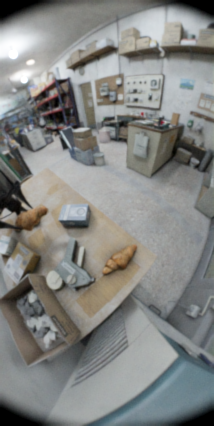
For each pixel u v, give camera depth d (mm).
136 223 1327
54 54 1294
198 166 2016
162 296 832
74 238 440
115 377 75
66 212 447
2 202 201
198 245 1079
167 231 1232
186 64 671
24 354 118
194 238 1138
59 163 2377
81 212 442
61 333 177
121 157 2295
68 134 2419
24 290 298
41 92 2680
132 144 1576
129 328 231
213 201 1094
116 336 244
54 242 432
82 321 258
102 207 1500
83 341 384
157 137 1204
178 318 576
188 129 1641
